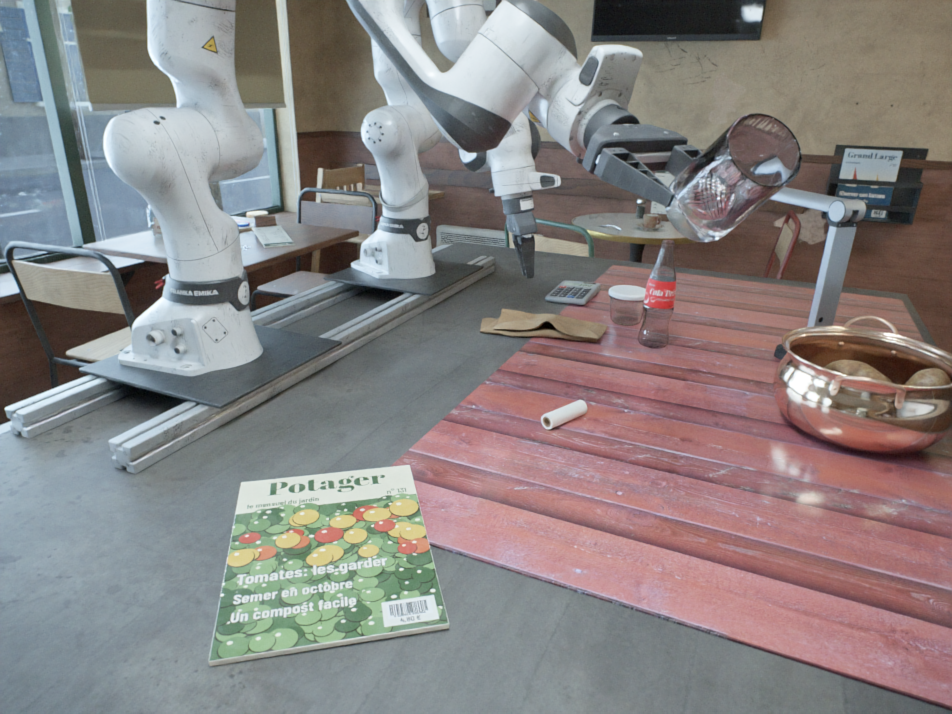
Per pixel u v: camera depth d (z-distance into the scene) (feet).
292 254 7.519
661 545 2.378
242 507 2.507
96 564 2.233
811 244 9.743
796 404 3.089
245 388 3.210
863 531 2.481
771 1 8.947
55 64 7.966
